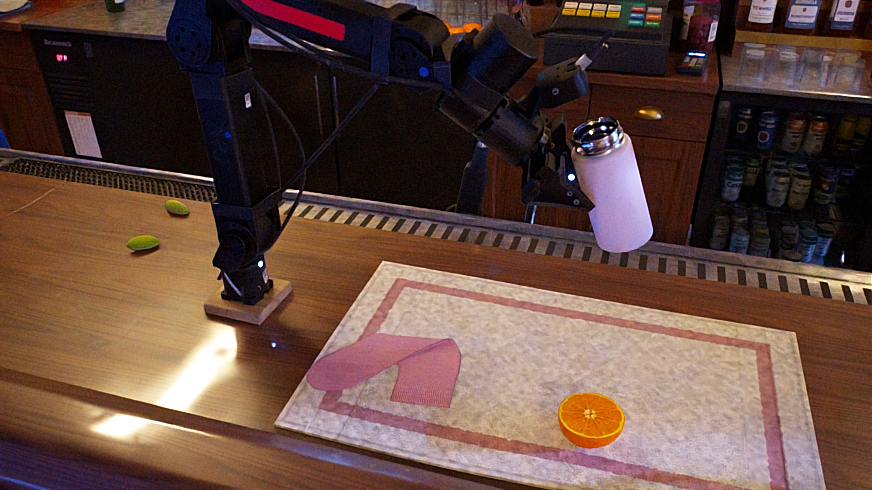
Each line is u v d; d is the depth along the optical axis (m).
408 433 0.791
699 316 0.980
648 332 0.944
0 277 1.070
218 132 0.846
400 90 2.663
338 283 1.053
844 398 0.842
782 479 0.734
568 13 2.436
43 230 1.191
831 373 0.879
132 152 3.216
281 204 1.310
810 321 0.970
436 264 1.097
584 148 0.741
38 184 1.341
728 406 0.825
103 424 0.782
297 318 0.980
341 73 2.701
